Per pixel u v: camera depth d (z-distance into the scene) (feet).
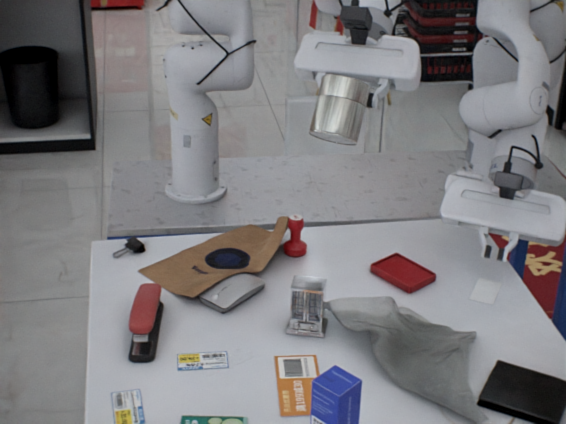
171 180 6.417
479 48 6.139
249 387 4.172
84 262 10.699
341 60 4.864
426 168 6.755
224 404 4.067
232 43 5.900
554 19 5.731
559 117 14.331
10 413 8.395
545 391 4.117
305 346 4.451
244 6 5.835
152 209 6.110
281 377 4.235
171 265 5.050
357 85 4.616
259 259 5.058
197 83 5.837
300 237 5.169
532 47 4.856
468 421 4.005
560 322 6.654
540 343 4.515
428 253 5.244
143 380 4.199
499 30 4.953
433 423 3.988
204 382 4.196
